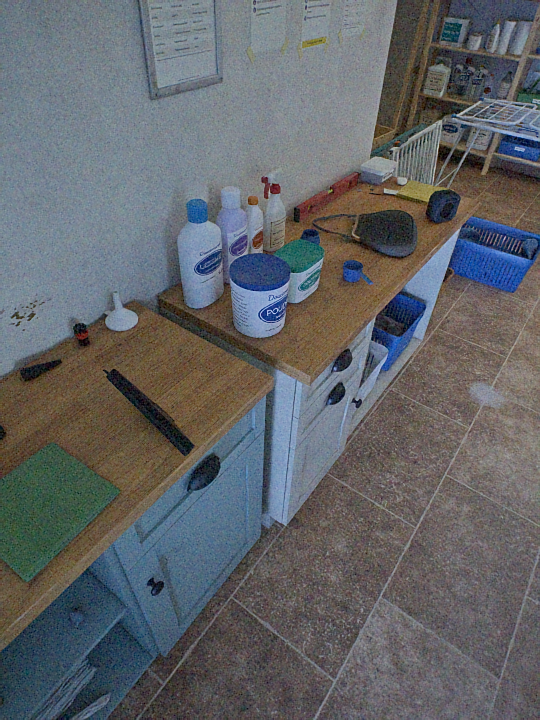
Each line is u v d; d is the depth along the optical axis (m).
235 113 1.279
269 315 1.155
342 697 1.369
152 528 0.953
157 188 1.167
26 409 0.961
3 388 1.000
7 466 0.860
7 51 0.777
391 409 2.204
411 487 1.898
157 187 1.166
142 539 0.935
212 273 1.240
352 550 1.695
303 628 1.500
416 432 2.108
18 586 0.708
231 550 1.442
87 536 0.770
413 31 4.402
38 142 0.882
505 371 2.430
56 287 1.051
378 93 1.905
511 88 3.939
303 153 1.642
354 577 1.625
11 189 0.878
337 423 1.644
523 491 1.906
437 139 3.208
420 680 1.409
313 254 1.291
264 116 1.384
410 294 2.298
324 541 1.715
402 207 1.812
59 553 0.747
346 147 1.881
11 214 0.898
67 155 0.939
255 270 1.136
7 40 0.770
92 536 0.770
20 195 0.897
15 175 0.873
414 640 1.488
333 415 1.521
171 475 0.864
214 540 1.281
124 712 1.322
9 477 0.832
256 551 1.677
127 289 1.232
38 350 1.085
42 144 0.889
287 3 1.260
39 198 0.930
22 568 0.717
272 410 1.287
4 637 0.667
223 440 1.049
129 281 1.226
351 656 1.448
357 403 1.623
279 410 1.266
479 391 2.315
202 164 1.260
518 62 4.064
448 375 2.390
